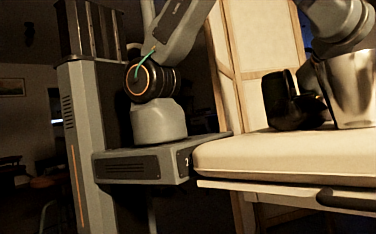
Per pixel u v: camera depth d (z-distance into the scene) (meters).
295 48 1.422
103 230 0.685
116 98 0.791
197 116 4.788
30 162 5.069
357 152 0.307
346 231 1.416
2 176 4.248
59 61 0.725
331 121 0.551
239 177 0.447
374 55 0.349
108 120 0.754
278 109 0.489
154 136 0.608
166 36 0.604
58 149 7.275
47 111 5.406
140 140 0.622
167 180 0.530
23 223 2.529
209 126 4.684
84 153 0.692
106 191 0.711
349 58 0.357
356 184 0.317
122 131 0.790
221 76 0.990
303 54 1.445
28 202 3.471
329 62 0.377
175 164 0.523
